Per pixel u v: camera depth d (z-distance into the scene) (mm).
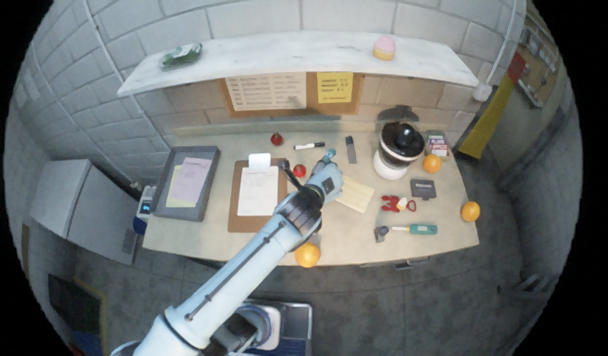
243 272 297
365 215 772
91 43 540
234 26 603
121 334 1110
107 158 1239
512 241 1327
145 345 193
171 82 522
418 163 876
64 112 833
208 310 247
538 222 1069
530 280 873
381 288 1357
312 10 558
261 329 680
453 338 1008
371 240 719
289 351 786
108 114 903
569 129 600
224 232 769
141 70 586
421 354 1003
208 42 624
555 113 808
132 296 1341
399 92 805
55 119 866
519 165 1310
